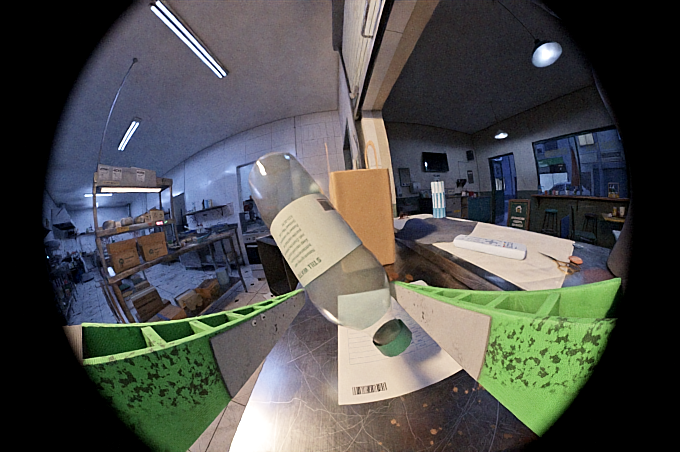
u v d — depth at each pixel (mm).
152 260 428
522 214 1269
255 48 676
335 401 62
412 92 1683
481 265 172
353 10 237
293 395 66
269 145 2358
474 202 2638
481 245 209
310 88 1599
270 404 51
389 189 319
